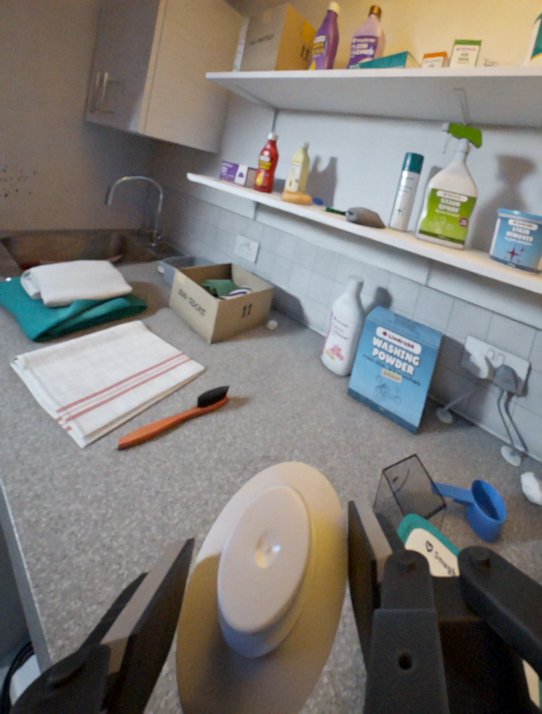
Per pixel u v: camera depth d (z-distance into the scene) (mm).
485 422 621
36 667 294
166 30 908
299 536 58
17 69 992
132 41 959
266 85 765
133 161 1368
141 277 934
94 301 655
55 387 470
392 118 783
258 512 59
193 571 78
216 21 1041
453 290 677
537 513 459
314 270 880
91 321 642
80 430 413
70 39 1088
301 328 855
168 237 1319
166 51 922
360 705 249
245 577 52
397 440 535
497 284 631
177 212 1292
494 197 643
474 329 642
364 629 65
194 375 571
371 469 466
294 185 788
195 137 1074
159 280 943
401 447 522
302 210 617
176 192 1305
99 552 302
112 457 394
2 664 594
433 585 62
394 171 770
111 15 1064
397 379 575
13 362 500
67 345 551
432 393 681
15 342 550
